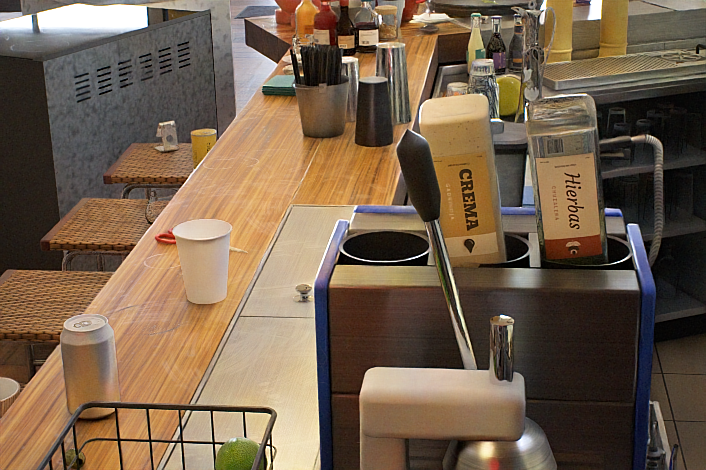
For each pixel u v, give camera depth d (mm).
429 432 1134
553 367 1285
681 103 4073
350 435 1338
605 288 1255
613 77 3731
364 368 1309
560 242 1302
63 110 4125
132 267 2108
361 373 1312
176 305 1953
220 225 1979
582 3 4322
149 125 4523
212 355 1783
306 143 2783
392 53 2863
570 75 3733
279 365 1748
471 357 1182
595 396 1291
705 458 3450
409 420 1133
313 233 2243
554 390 1293
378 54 2879
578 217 1288
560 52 3904
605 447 1309
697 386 3848
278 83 3220
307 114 2806
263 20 4169
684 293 4201
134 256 2156
